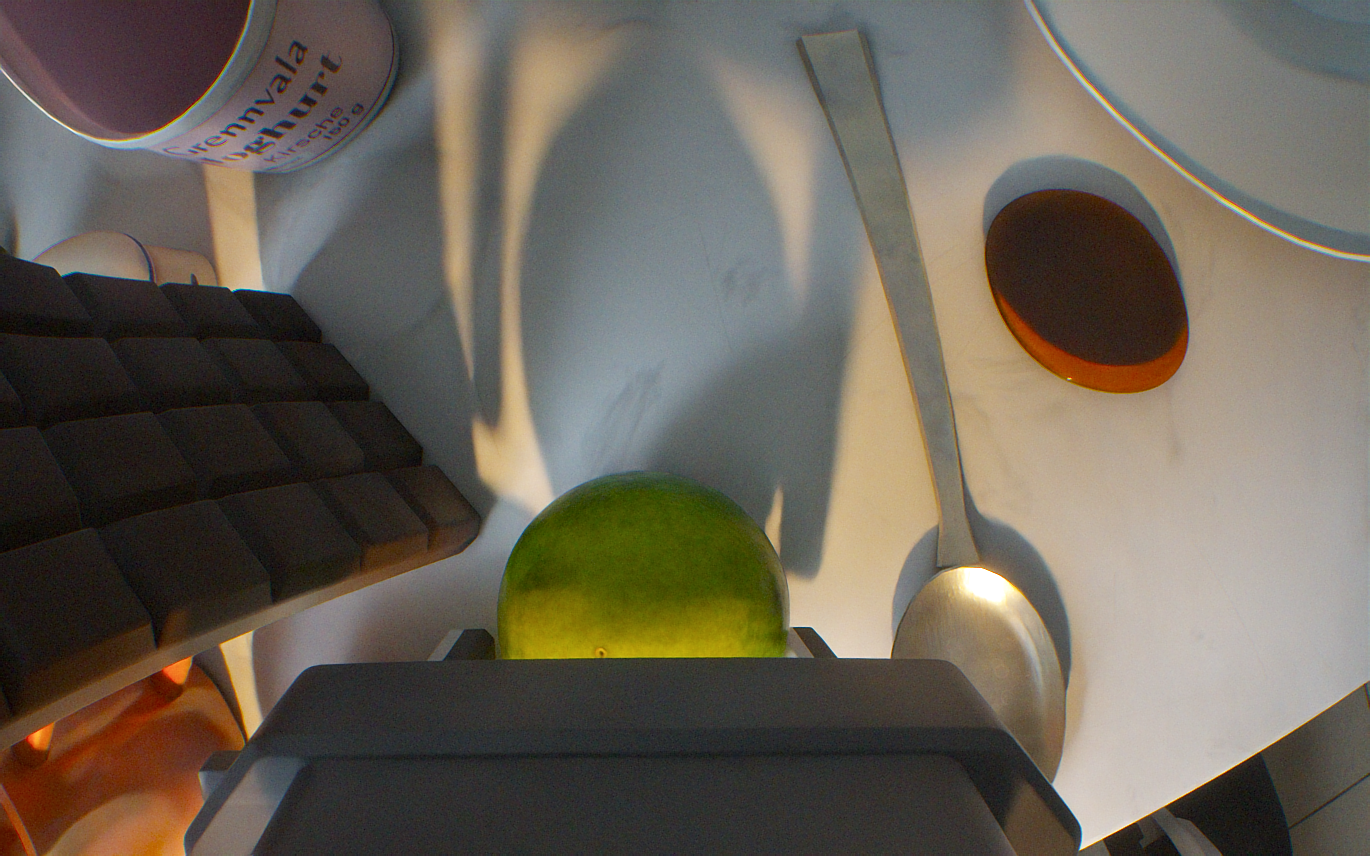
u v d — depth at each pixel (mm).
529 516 210
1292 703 190
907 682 122
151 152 188
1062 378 178
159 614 104
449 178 183
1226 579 185
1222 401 170
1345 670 184
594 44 165
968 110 158
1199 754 200
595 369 196
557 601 159
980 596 195
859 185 169
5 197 199
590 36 164
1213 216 153
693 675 122
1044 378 179
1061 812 115
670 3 158
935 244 173
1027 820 114
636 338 192
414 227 189
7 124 192
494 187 183
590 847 91
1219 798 763
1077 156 156
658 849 91
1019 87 152
